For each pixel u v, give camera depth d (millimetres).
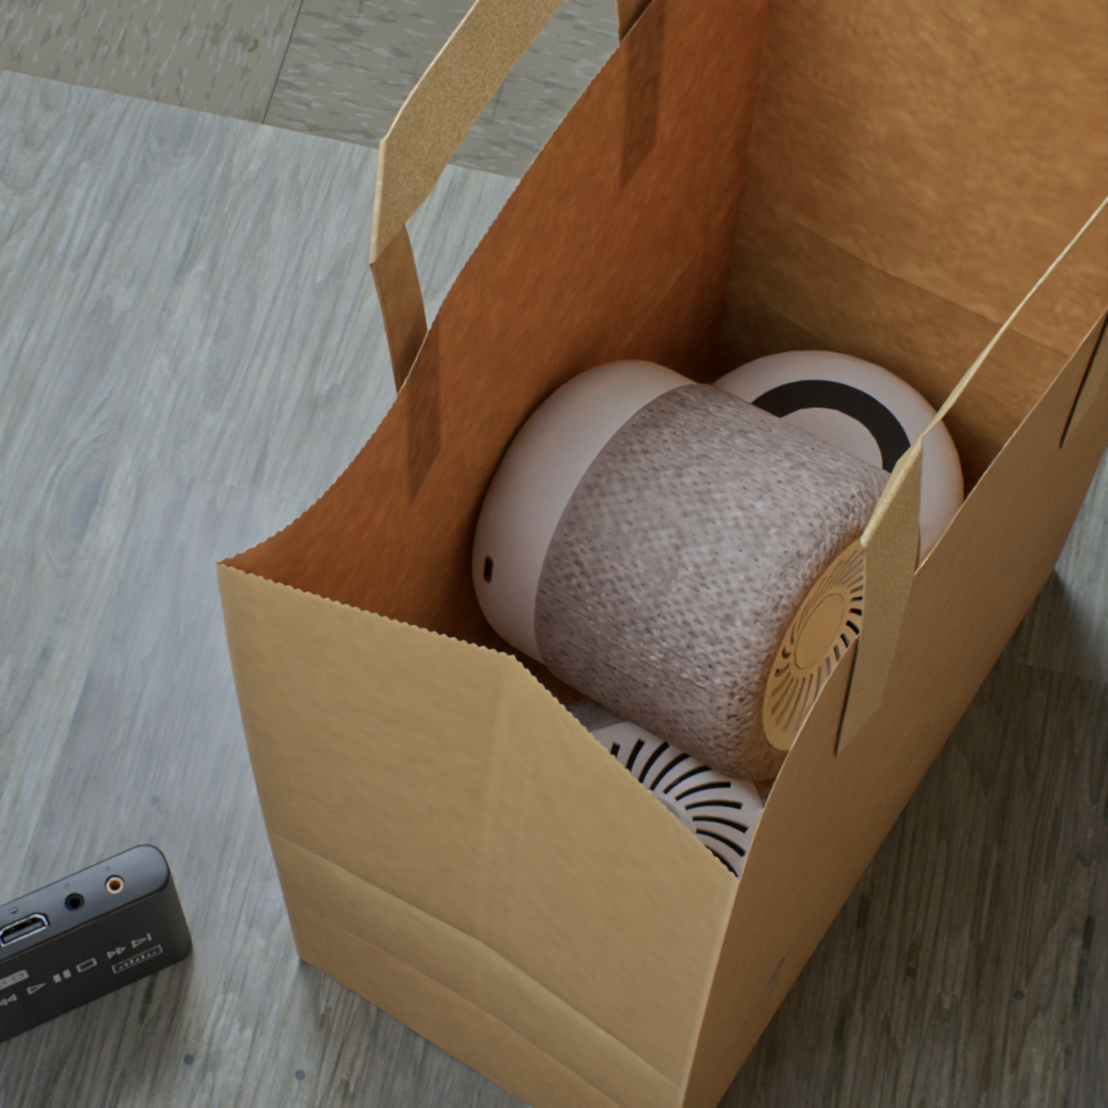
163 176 1033
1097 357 694
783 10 800
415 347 667
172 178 1032
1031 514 773
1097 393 752
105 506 971
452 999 834
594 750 616
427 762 677
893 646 661
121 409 989
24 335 1001
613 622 766
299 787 733
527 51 2140
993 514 697
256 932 903
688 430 774
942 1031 892
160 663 944
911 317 885
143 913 845
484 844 704
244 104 2114
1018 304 845
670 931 654
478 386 735
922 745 862
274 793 749
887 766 801
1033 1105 882
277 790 745
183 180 1032
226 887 909
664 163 791
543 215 712
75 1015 889
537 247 722
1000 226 816
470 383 726
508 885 714
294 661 660
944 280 856
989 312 856
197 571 960
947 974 900
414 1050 886
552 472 778
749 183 883
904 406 873
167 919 859
